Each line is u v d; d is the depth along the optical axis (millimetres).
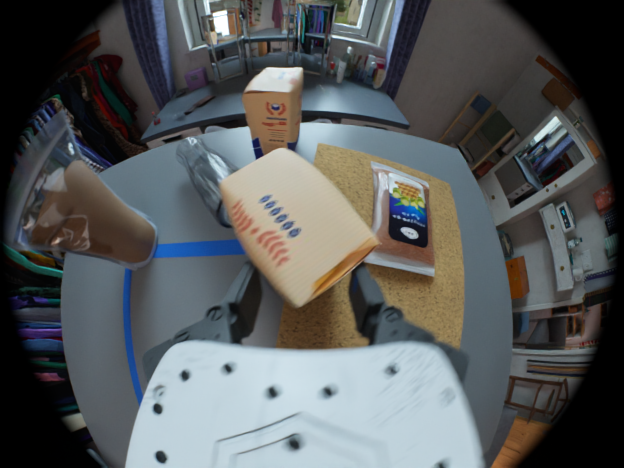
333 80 776
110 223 135
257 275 111
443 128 1183
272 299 237
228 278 240
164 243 246
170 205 270
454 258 278
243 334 82
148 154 314
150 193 276
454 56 501
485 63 417
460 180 365
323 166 316
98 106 331
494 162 891
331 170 315
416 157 366
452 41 399
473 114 918
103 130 478
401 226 249
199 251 249
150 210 263
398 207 260
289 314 228
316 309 233
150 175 291
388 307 76
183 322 209
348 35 611
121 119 573
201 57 567
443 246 284
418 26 345
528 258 701
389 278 256
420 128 1244
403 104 1032
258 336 217
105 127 485
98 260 211
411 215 257
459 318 238
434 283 258
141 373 158
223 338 60
